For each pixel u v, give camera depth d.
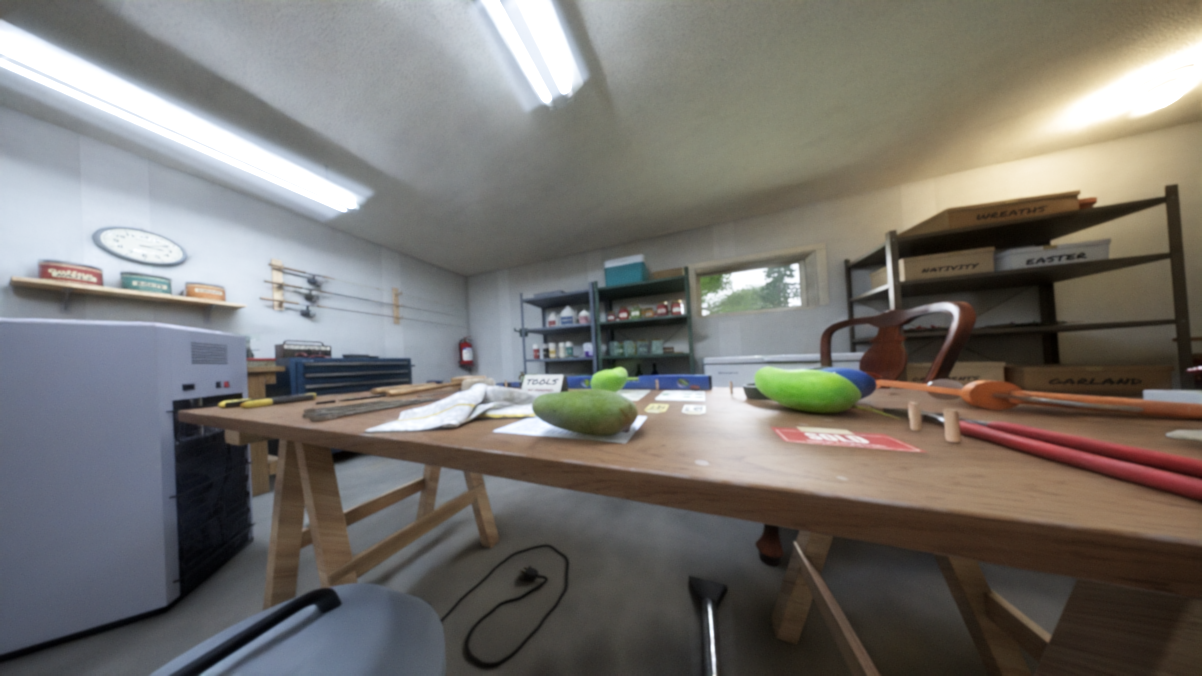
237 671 0.243
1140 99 1.189
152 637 0.601
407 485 0.915
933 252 1.591
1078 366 1.228
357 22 0.839
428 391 0.875
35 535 0.579
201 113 1.114
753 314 2.065
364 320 2.189
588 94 1.087
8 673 0.536
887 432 0.261
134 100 0.907
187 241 1.432
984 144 1.420
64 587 0.594
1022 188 1.537
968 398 0.354
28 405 0.581
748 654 0.527
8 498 0.566
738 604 0.635
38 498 0.583
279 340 1.731
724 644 0.547
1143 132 1.374
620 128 1.251
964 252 1.372
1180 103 1.215
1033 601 0.618
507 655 0.540
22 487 0.574
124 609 0.631
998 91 1.131
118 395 0.638
